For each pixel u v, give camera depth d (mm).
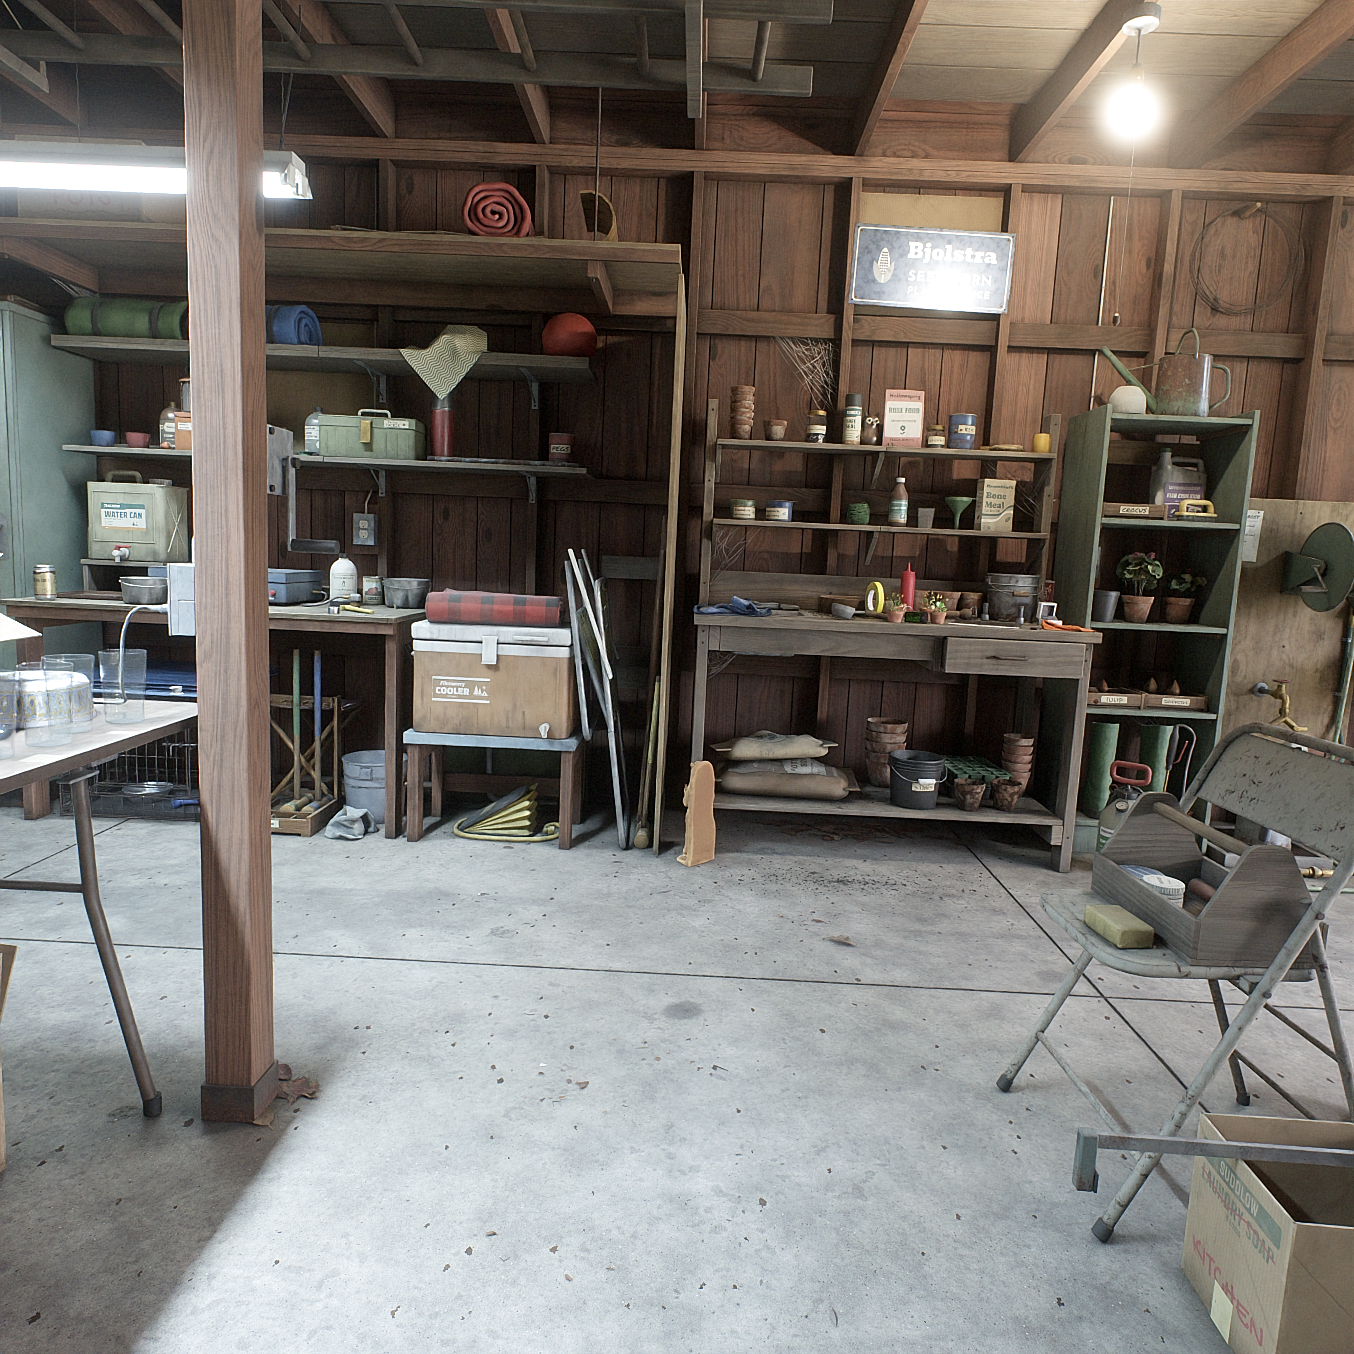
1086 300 3715
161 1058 1904
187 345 3405
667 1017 2165
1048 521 3650
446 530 3889
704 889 2996
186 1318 1281
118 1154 1608
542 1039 2044
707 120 3641
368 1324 1285
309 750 3650
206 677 1607
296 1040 1995
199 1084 1821
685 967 2429
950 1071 1991
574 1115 1777
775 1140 1729
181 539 3721
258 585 1632
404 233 3118
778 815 3886
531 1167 1623
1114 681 3861
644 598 3907
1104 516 3482
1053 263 3701
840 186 3682
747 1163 1660
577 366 3383
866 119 3316
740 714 3963
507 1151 1663
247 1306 1305
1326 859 3457
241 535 1575
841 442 3718
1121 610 3828
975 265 3619
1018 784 3418
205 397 1547
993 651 3173
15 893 2711
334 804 3532
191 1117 1718
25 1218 1451
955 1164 1684
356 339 3790
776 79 2491
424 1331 1277
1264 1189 1252
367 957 2406
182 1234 1433
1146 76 3177
